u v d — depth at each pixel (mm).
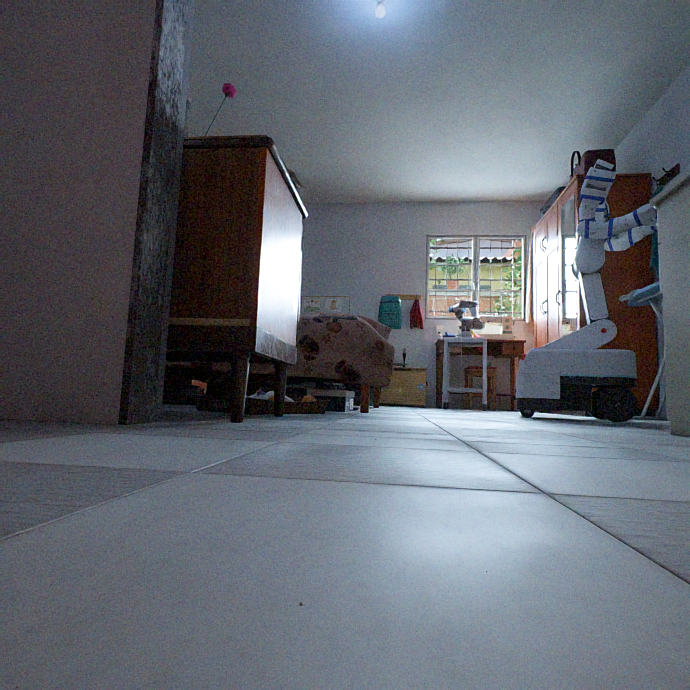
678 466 581
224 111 3871
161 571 179
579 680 118
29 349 957
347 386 3721
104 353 938
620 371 2348
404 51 3128
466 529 254
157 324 1018
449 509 300
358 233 5525
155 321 1009
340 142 4273
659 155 3476
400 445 712
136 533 225
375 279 5440
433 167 4664
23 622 136
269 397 1741
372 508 295
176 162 1108
